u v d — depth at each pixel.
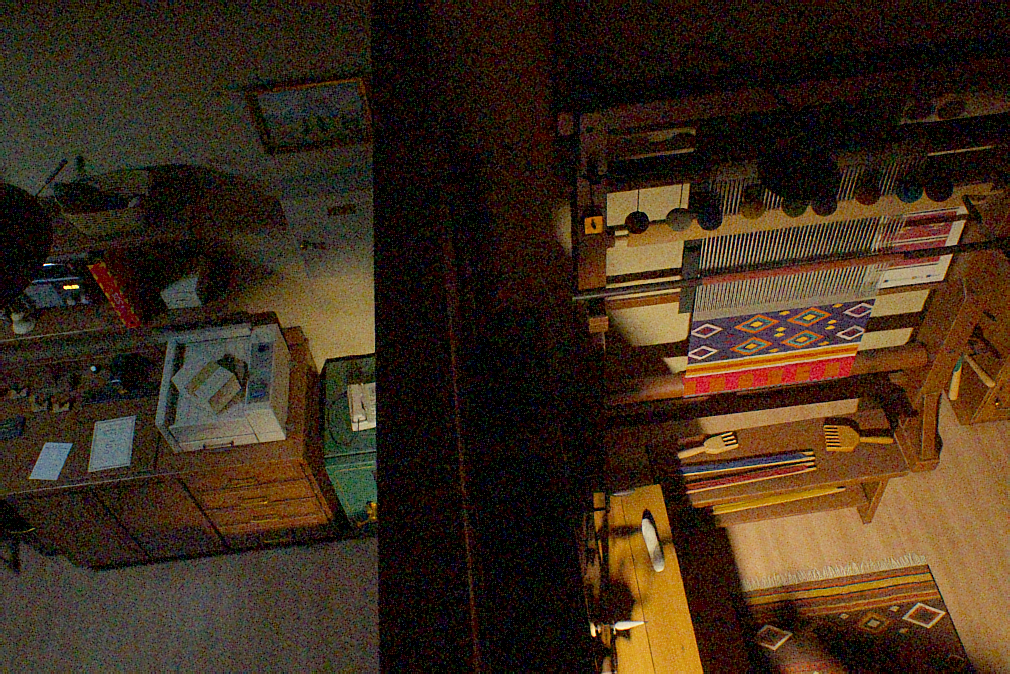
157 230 2.796
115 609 3.779
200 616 3.731
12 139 2.761
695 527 3.637
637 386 3.597
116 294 2.938
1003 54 2.486
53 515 3.446
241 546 3.785
